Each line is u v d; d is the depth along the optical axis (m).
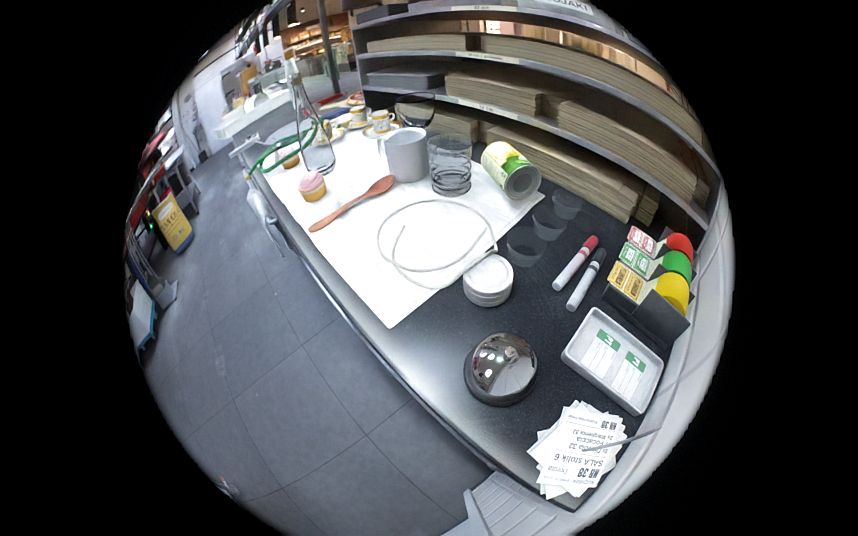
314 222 0.487
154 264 2.028
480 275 0.345
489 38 0.382
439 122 0.665
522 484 0.198
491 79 0.501
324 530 0.625
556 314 0.327
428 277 0.385
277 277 1.648
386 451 0.957
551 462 0.192
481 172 0.548
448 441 0.973
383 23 0.591
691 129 0.181
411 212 0.480
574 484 0.166
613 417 0.207
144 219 1.546
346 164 0.630
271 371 1.217
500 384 0.241
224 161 3.595
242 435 0.947
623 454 0.186
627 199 0.390
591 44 3.014
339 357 1.267
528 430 0.239
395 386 1.158
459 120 0.608
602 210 0.450
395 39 0.549
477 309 0.346
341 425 1.039
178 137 3.144
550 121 0.444
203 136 3.988
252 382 1.168
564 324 0.316
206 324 1.425
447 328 0.333
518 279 0.369
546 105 0.442
